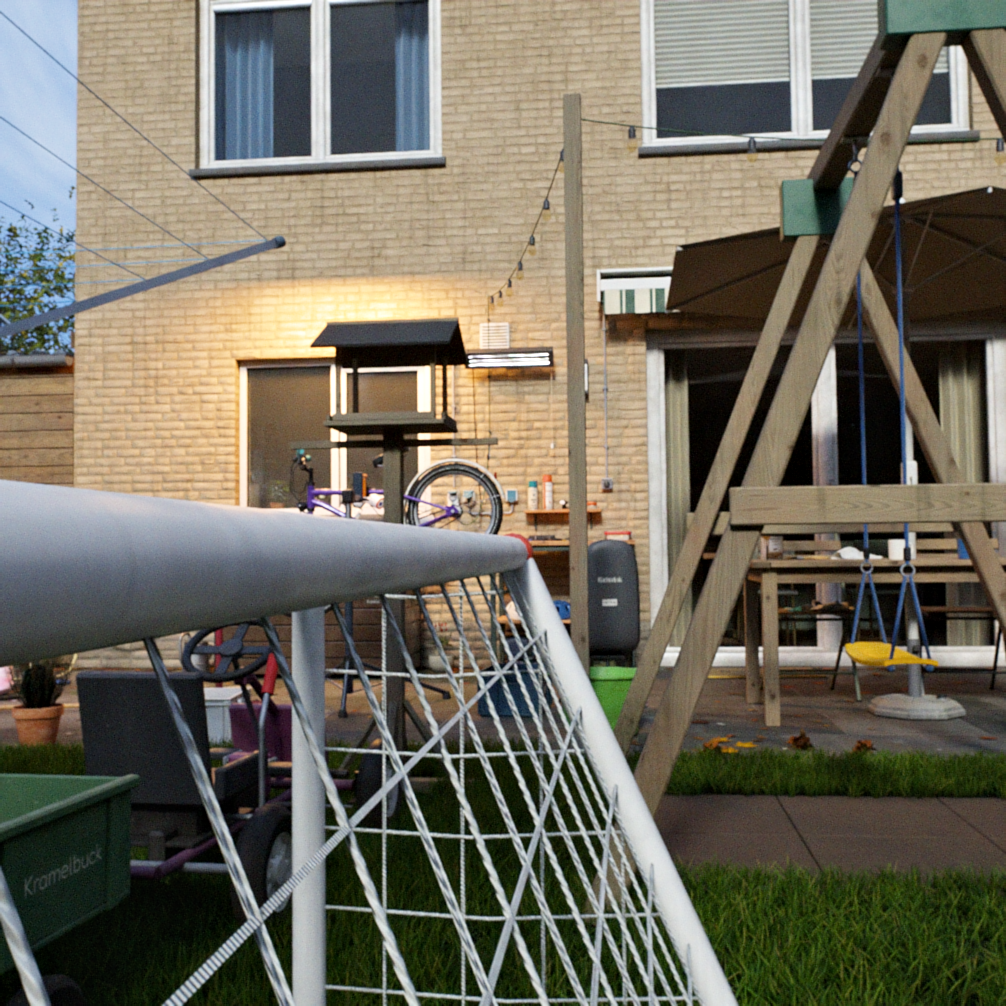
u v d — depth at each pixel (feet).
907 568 16.174
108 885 5.922
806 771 12.706
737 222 24.640
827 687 20.701
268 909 0.761
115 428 25.957
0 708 18.645
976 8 7.638
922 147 24.288
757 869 8.505
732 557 7.653
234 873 0.741
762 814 10.826
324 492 19.140
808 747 14.268
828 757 13.118
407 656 1.483
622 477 24.647
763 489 7.572
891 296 20.414
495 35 25.441
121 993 6.001
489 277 25.176
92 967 6.643
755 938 6.921
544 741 2.434
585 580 14.089
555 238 25.058
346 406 25.808
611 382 24.778
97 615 0.632
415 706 18.805
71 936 6.859
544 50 25.292
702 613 7.656
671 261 24.758
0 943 5.020
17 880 5.163
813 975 6.375
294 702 0.993
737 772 12.129
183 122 26.136
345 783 10.273
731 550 7.656
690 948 3.288
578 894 7.718
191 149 26.080
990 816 10.641
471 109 25.411
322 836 3.458
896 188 9.369
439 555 1.773
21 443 26.182
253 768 8.478
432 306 25.289
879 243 18.616
